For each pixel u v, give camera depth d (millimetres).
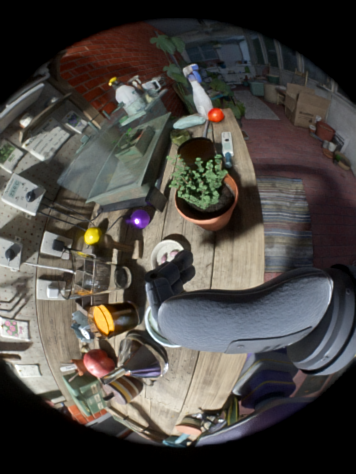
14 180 126
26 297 165
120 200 345
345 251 495
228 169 251
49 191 265
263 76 1121
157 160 317
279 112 1187
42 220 252
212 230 212
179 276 108
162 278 91
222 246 210
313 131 803
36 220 232
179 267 108
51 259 273
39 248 260
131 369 130
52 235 276
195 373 143
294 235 804
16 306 119
